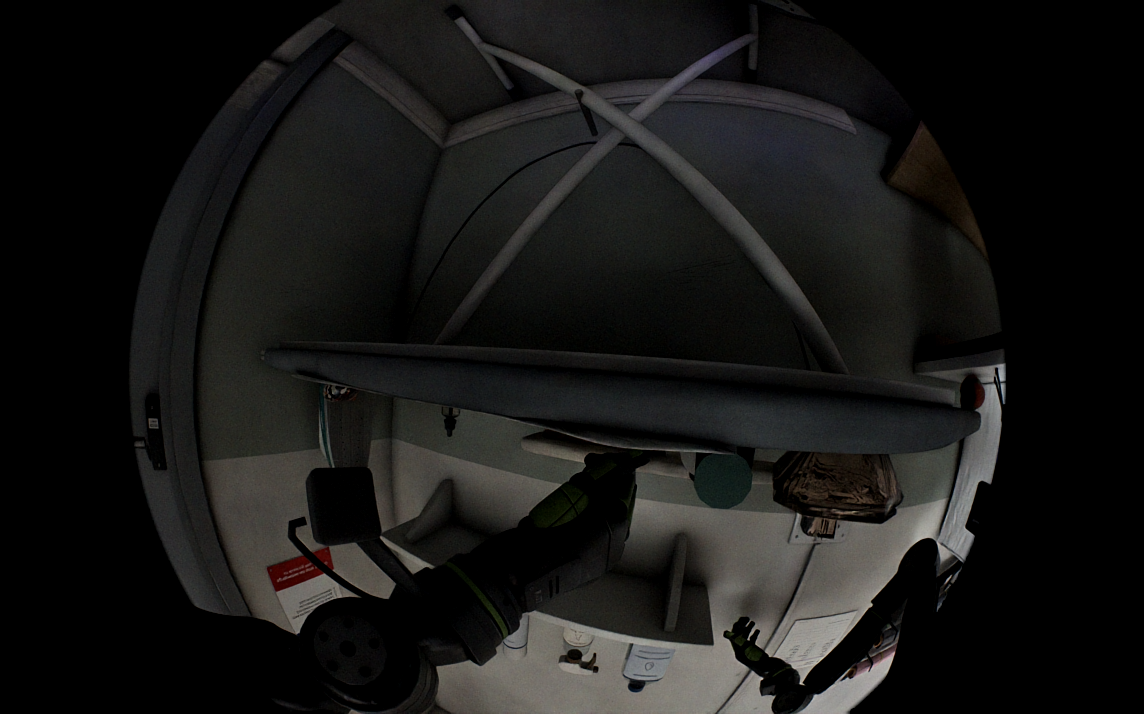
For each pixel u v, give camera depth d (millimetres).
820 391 119
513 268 634
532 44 432
